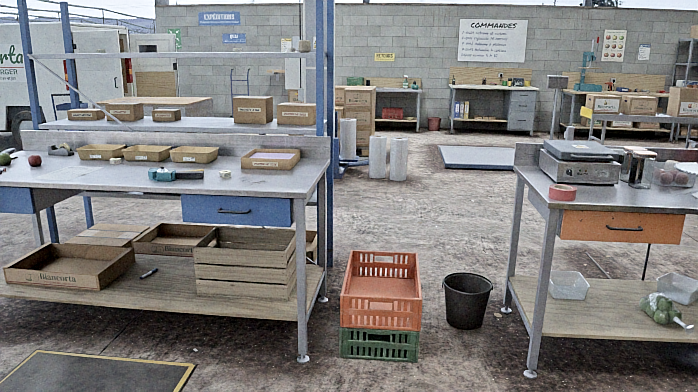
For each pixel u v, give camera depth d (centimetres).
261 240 294.1
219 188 232.4
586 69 977.8
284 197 228.9
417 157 751.4
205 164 280.6
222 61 1053.7
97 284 273.6
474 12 972.9
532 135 967.0
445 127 1040.2
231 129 304.6
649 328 241.0
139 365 248.5
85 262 310.3
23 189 244.4
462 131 1002.3
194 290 277.8
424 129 1021.2
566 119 1008.3
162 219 467.5
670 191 235.2
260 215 233.8
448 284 298.9
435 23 986.7
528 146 281.9
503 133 985.3
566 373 246.3
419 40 998.9
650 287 284.4
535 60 984.3
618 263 377.7
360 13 997.2
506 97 977.6
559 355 261.4
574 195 217.9
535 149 281.9
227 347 267.1
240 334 279.7
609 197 224.1
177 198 321.0
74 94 353.9
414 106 1035.6
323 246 306.9
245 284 267.0
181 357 257.3
